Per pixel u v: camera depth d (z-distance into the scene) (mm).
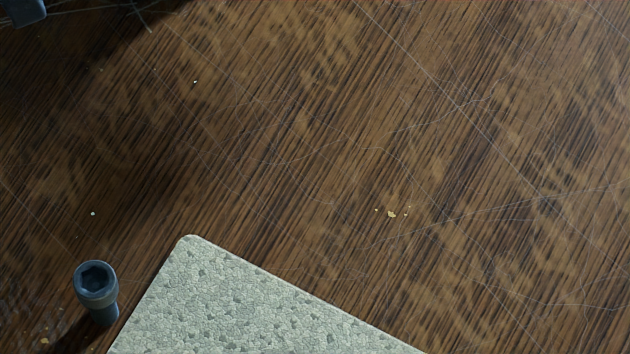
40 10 786
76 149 938
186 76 960
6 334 888
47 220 918
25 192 926
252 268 903
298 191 928
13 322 891
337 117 949
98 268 847
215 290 897
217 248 908
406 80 960
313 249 912
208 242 910
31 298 897
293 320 890
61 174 931
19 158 935
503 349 887
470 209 924
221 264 904
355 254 911
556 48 971
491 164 936
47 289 900
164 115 948
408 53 968
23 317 892
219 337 885
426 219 921
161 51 967
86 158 936
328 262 908
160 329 886
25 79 958
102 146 939
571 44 972
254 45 970
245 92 955
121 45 969
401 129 946
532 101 955
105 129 944
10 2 778
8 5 778
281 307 893
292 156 937
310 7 982
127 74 960
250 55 967
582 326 893
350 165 935
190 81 958
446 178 932
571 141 943
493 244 914
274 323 889
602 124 948
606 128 947
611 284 904
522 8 983
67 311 894
